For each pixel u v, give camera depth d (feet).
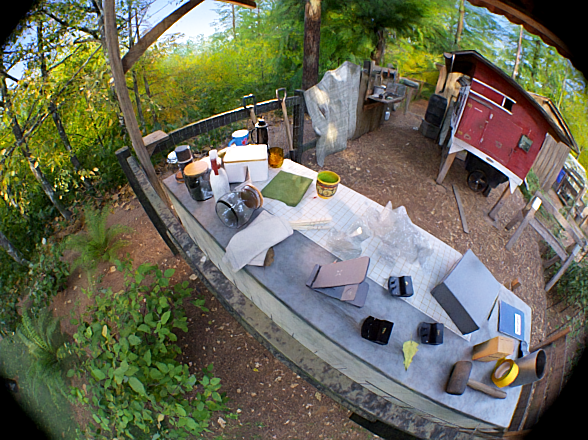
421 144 11.263
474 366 0.921
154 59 6.592
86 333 2.069
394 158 9.320
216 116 4.034
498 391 0.545
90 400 1.633
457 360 1.033
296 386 2.937
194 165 2.356
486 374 0.798
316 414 2.464
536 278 3.553
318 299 1.643
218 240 2.093
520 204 7.187
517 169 4.252
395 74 10.526
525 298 3.202
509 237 5.337
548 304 2.809
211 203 2.513
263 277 1.799
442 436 0.351
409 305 1.533
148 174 2.681
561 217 2.450
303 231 2.193
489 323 1.187
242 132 3.389
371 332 1.361
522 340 0.827
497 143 4.599
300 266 1.887
